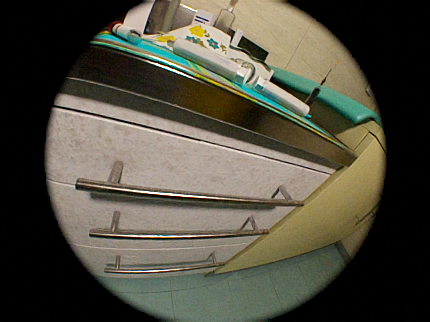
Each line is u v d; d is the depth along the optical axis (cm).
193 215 26.6
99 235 17.5
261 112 14.4
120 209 21.1
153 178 18.6
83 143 13.4
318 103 35.3
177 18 42.7
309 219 41.8
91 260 32.3
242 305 63.7
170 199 15.4
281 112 15.5
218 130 16.2
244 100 13.3
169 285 59.9
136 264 38.3
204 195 17.0
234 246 44.3
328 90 29.8
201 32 28.6
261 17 48.2
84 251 28.3
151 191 14.5
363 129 25.3
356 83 75.4
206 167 19.5
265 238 42.8
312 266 98.4
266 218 35.4
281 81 40.5
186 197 16.0
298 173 25.7
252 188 25.2
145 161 16.7
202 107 12.8
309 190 31.3
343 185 32.2
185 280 64.2
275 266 88.3
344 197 38.4
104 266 36.2
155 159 16.8
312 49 59.1
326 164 26.2
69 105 10.9
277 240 47.8
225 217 29.9
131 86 10.4
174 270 35.2
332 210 43.0
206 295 62.3
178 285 61.3
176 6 36.9
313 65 64.3
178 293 58.7
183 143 16.3
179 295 58.2
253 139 18.2
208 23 39.5
